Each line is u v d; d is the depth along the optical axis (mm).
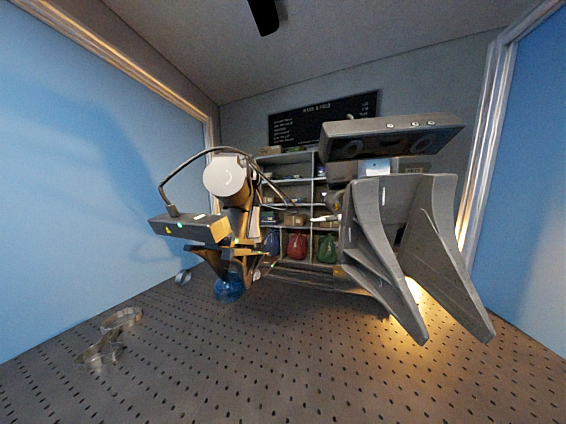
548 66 306
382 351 301
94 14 1097
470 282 87
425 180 111
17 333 287
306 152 1744
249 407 219
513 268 362
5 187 271
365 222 107
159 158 546
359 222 110
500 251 391
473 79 1481
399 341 322
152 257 537
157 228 175
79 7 1022
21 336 292
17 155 281
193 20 1301
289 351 303
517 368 264
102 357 274
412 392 235
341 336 336
